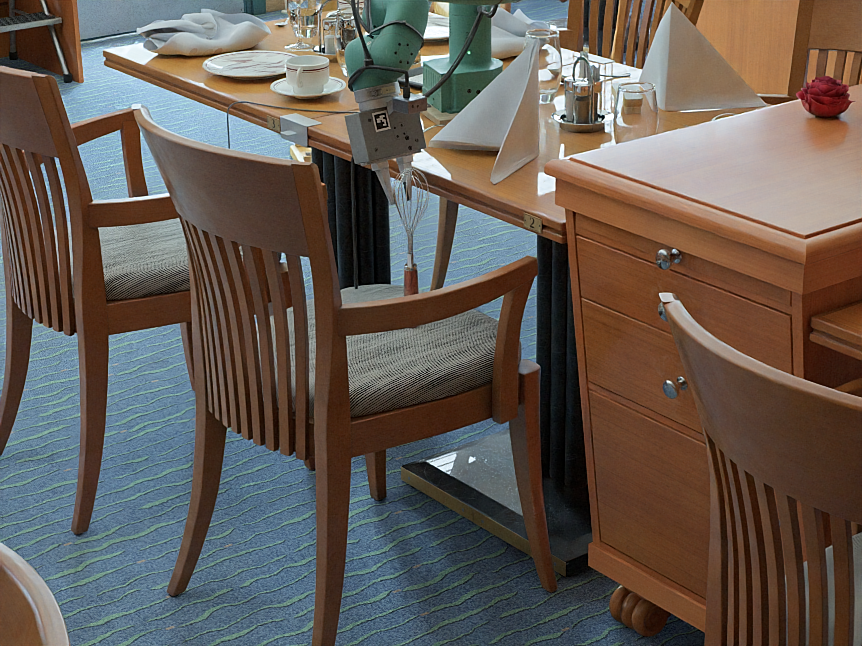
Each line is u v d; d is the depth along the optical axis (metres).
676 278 2.689
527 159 3.180
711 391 2.064
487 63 3.455
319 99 3.595
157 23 3.951
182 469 3.782
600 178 2.737
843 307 2.531
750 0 5.798
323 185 3.357
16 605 1.547
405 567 3.392
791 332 2.533
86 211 3.350
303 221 2.745
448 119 3.399
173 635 3.183
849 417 1.876
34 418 4.025
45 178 5.663
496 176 3.084
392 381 2.984
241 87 3.690
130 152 3.865
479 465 3.657
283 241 2.786
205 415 3.178
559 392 3.524
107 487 3.711
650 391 2.837
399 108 3.027
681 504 2.875
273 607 3.266
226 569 3.394
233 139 6.032
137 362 4.307
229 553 3.450
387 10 3.050
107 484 3.723
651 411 2.858
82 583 3.354
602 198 2.754
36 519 3.588
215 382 3.090
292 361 3.049
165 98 6.529
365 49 3.026
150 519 3.581
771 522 2.091
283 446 2.982
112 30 7.395
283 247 2.794
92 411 3.487
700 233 2.602
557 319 3.470
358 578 3.357
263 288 2.881
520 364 3.156
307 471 3.765
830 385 2.586
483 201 3.033
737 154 2.813
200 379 3.162
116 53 3.975
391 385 2.978
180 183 2.856
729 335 2.638
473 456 3.695
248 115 3.581
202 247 2.959
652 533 2.967
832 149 2.831
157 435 3.935
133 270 3.478
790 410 1.930
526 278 2.969
